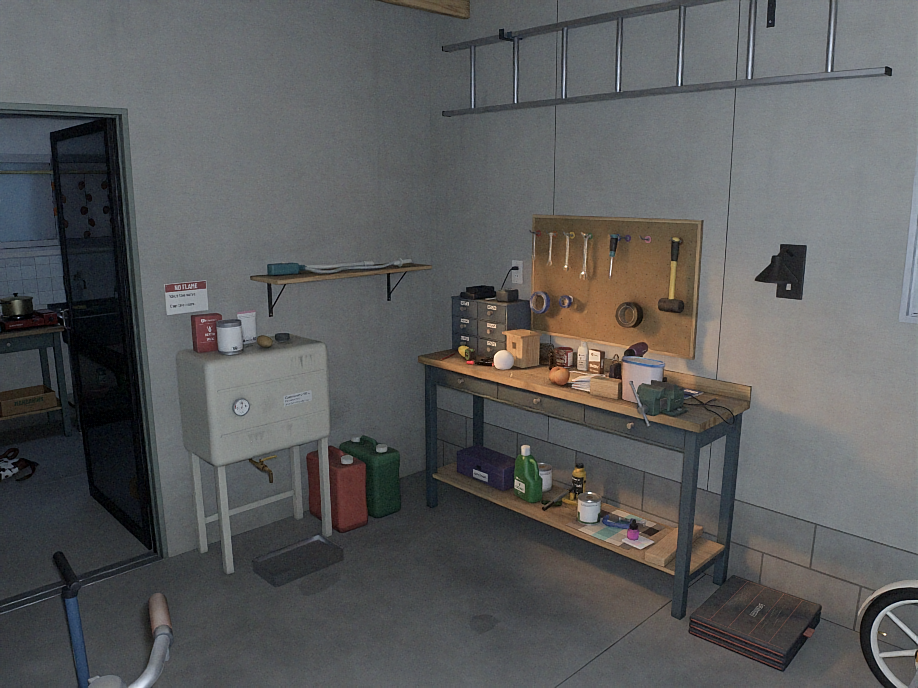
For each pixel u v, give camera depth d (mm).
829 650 2650
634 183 3201
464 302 3800
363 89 3741
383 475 3770
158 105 3026
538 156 3566
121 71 2898
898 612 2632
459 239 4057
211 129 3207
